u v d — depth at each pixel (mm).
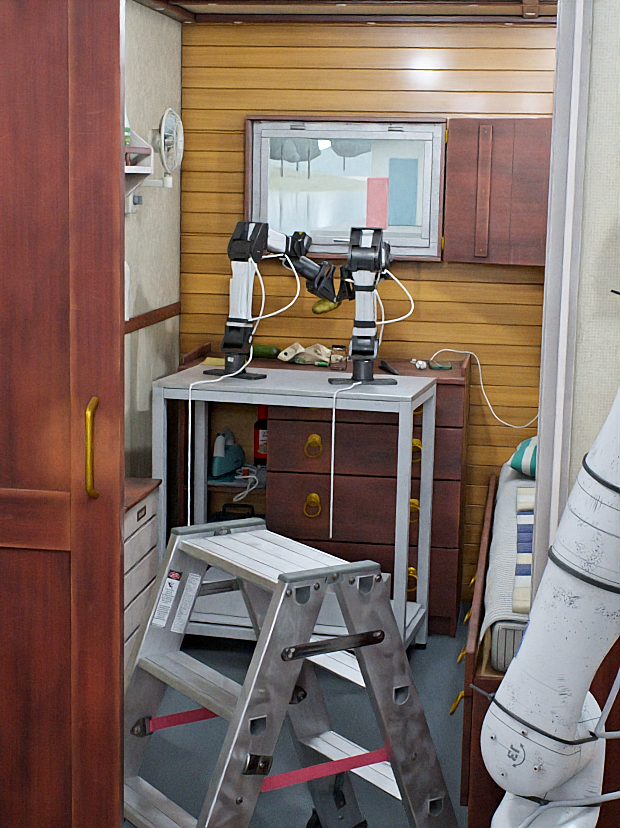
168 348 5010
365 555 4734
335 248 5019
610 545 1240
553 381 2338
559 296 2316
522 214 4745
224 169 5043
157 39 4684
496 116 4880
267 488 4748
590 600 1259
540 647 1292
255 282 5088
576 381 2345
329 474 4723
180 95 5020
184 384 4273
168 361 5019
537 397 5004
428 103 4907
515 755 1312
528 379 4999
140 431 4691
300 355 4845
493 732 1328
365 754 2742
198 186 5066
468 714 3226
